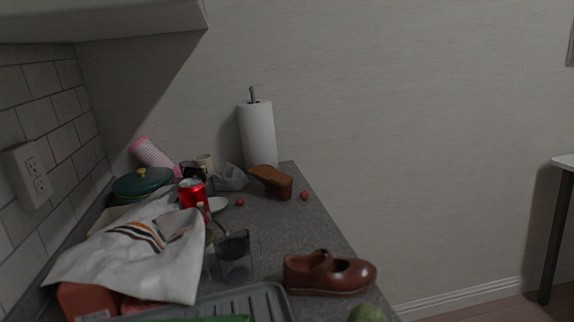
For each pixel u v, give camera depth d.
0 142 0.593
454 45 1.197
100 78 1.016
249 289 0.592
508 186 1.454
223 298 0.585
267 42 1.074
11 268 0.568
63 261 0.618
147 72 1.036
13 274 0.570
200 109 1.102
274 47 1.083
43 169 0.671
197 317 0.519
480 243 1.532
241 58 1.075
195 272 0.595
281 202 0.916
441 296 1.586
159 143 1.113
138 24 0.568
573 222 1.602
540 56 1.277
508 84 1.291
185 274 0.584
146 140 1.050
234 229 0.811
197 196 0.787
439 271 1.540
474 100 1.285
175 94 1.072
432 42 1.178
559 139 1.424
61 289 0.548
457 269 1.557
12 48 0.674
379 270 1.470
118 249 0.633
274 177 0.920
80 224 0.817
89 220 0.868
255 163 1.066
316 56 1.118
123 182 0.935
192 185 0.780
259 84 1.112
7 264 0.560
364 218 1.366
